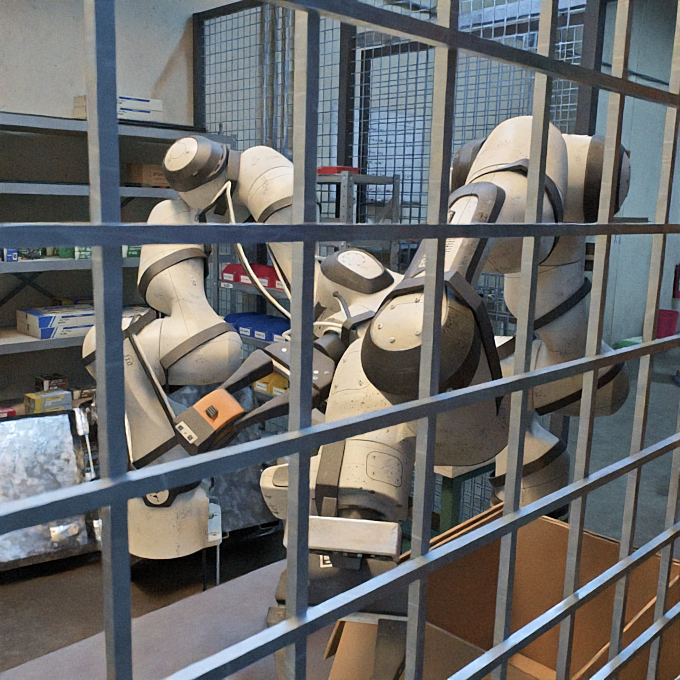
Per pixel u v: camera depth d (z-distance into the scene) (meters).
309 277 0.176
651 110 7.836
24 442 2.951
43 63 3.469
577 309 1.037
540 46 0.232
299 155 0.170
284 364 0.962
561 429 2.632
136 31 3.760
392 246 3.048
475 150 0.890
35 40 3.429
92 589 2.832
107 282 0.141
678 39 0.297
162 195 3.483
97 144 0.135
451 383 0.576
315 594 0.599
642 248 8.197
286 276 1.232
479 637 0.962
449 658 0.666
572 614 0.306
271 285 3.273
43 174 3.548
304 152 0.169
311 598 0.598
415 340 0.573
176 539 1.224
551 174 0.768
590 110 2.428
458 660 0.660
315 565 0.614
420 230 0.195
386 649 0.569
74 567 2.994
